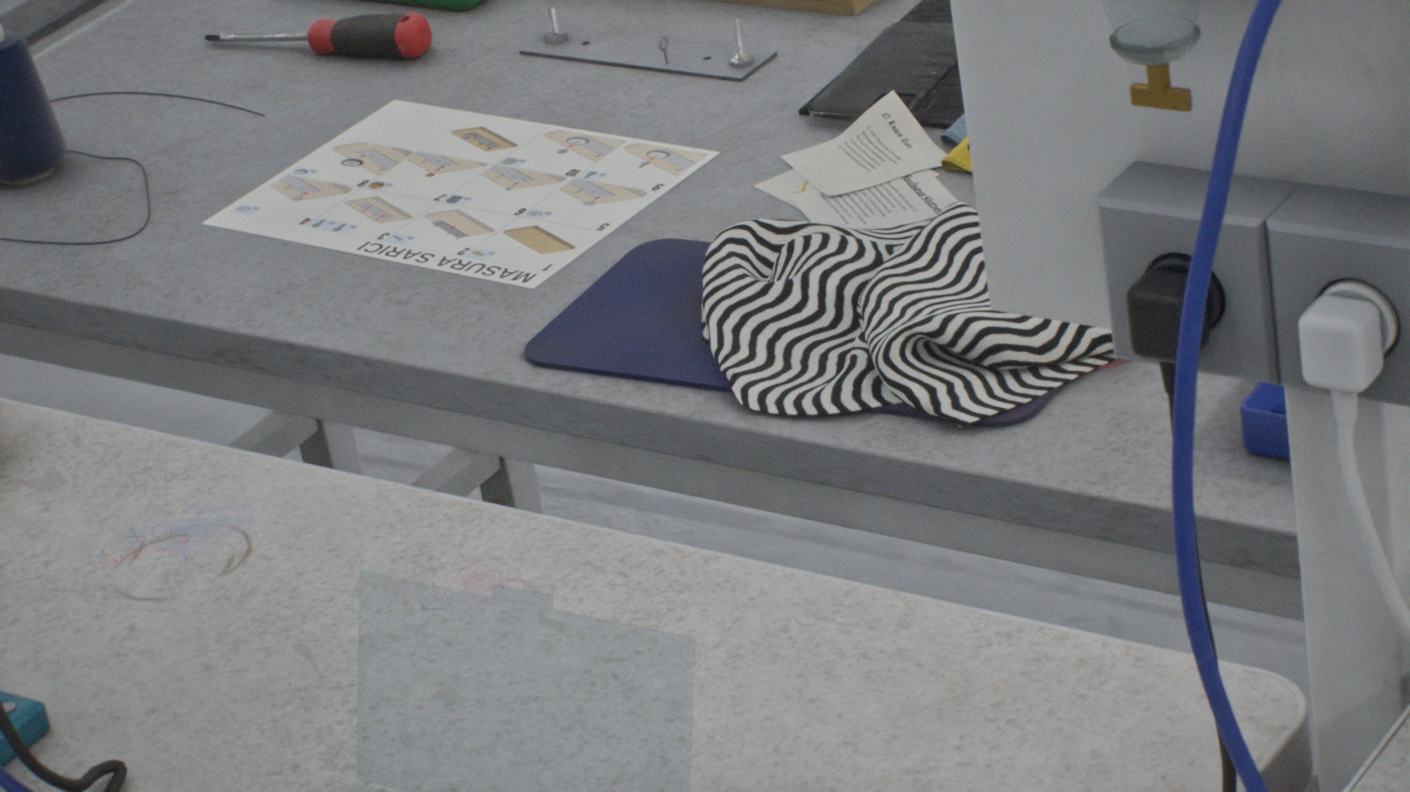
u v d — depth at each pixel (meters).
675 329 2.187
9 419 2.271
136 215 2.476
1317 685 1.690
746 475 2.153
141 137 2.600
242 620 2.003
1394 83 1.491
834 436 2.045
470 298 2.278
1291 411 1.620
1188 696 1.792
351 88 2.621
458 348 2.218
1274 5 1.279
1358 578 1.645
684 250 2.283
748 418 2.080
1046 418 2.025
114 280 2.386
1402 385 1.513
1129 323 1.545
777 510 2.153
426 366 2.203
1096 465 1.970
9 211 2.517
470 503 2.082
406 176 2.463
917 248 2.152
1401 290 1.490
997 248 1.656
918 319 2.058
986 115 1.622
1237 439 1.971
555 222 2.359
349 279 2.331
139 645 1.996
